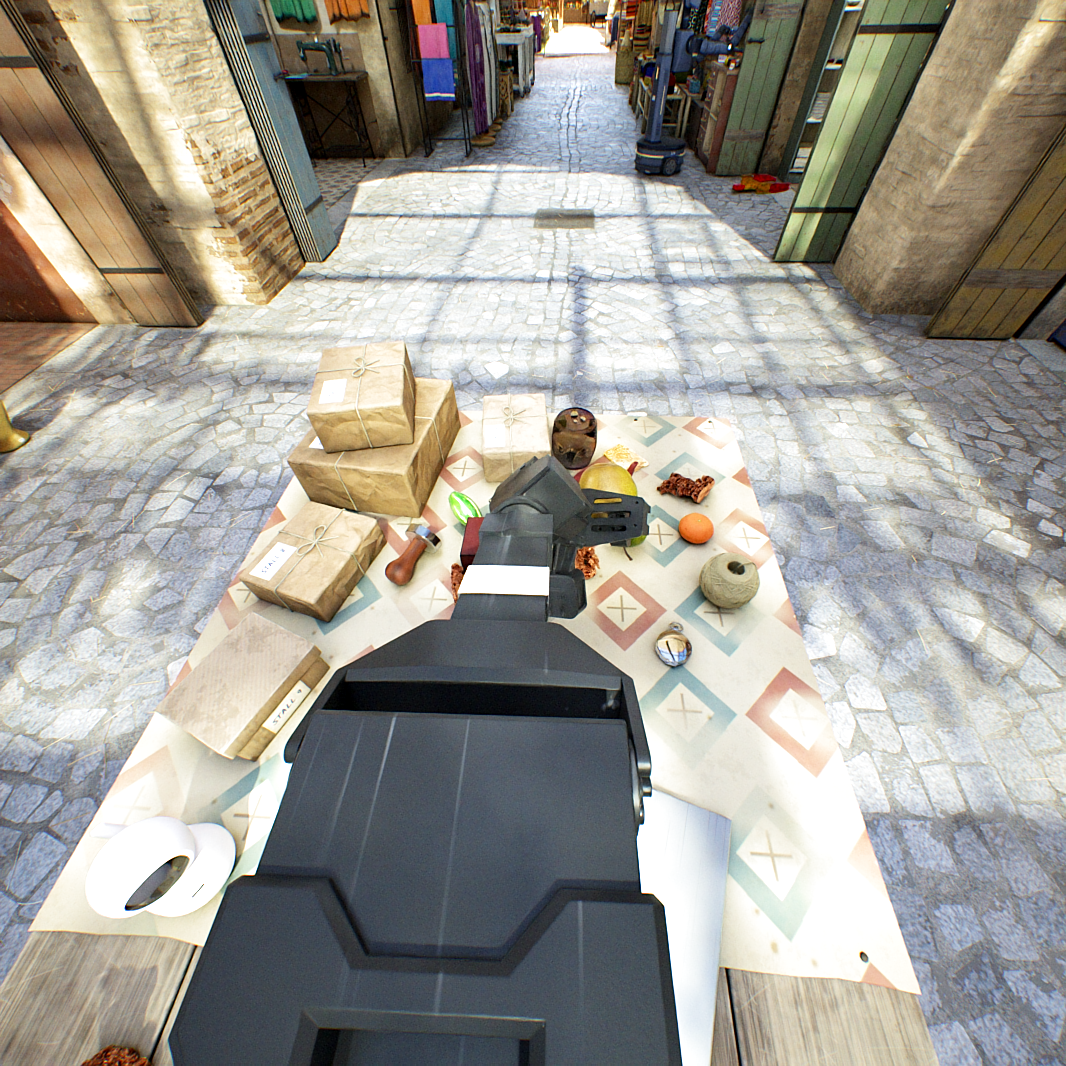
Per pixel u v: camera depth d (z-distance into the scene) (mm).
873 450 2027
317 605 609
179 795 509
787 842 474
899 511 1794
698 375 2426
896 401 2256
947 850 1097
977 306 2471
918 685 1354
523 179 4894
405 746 120
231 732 486
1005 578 1586
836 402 2255
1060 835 1112
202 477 1974
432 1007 85
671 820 479
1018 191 2117
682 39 4153
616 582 682
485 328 2793
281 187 3106
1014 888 1049
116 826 406
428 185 4796
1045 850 1094
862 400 2265
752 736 541
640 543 693
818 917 436
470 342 2684
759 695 571
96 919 442
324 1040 88
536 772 116
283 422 2214
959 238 2499
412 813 110
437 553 721
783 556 1663
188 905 420
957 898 1041
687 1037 381
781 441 2073
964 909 1027
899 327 2727
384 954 93
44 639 1488
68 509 1860
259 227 2936
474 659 156
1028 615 1495
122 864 368
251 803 503
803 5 3975
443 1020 85
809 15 3945
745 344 2625
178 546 1728
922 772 1205
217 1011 85
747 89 4313
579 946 91
